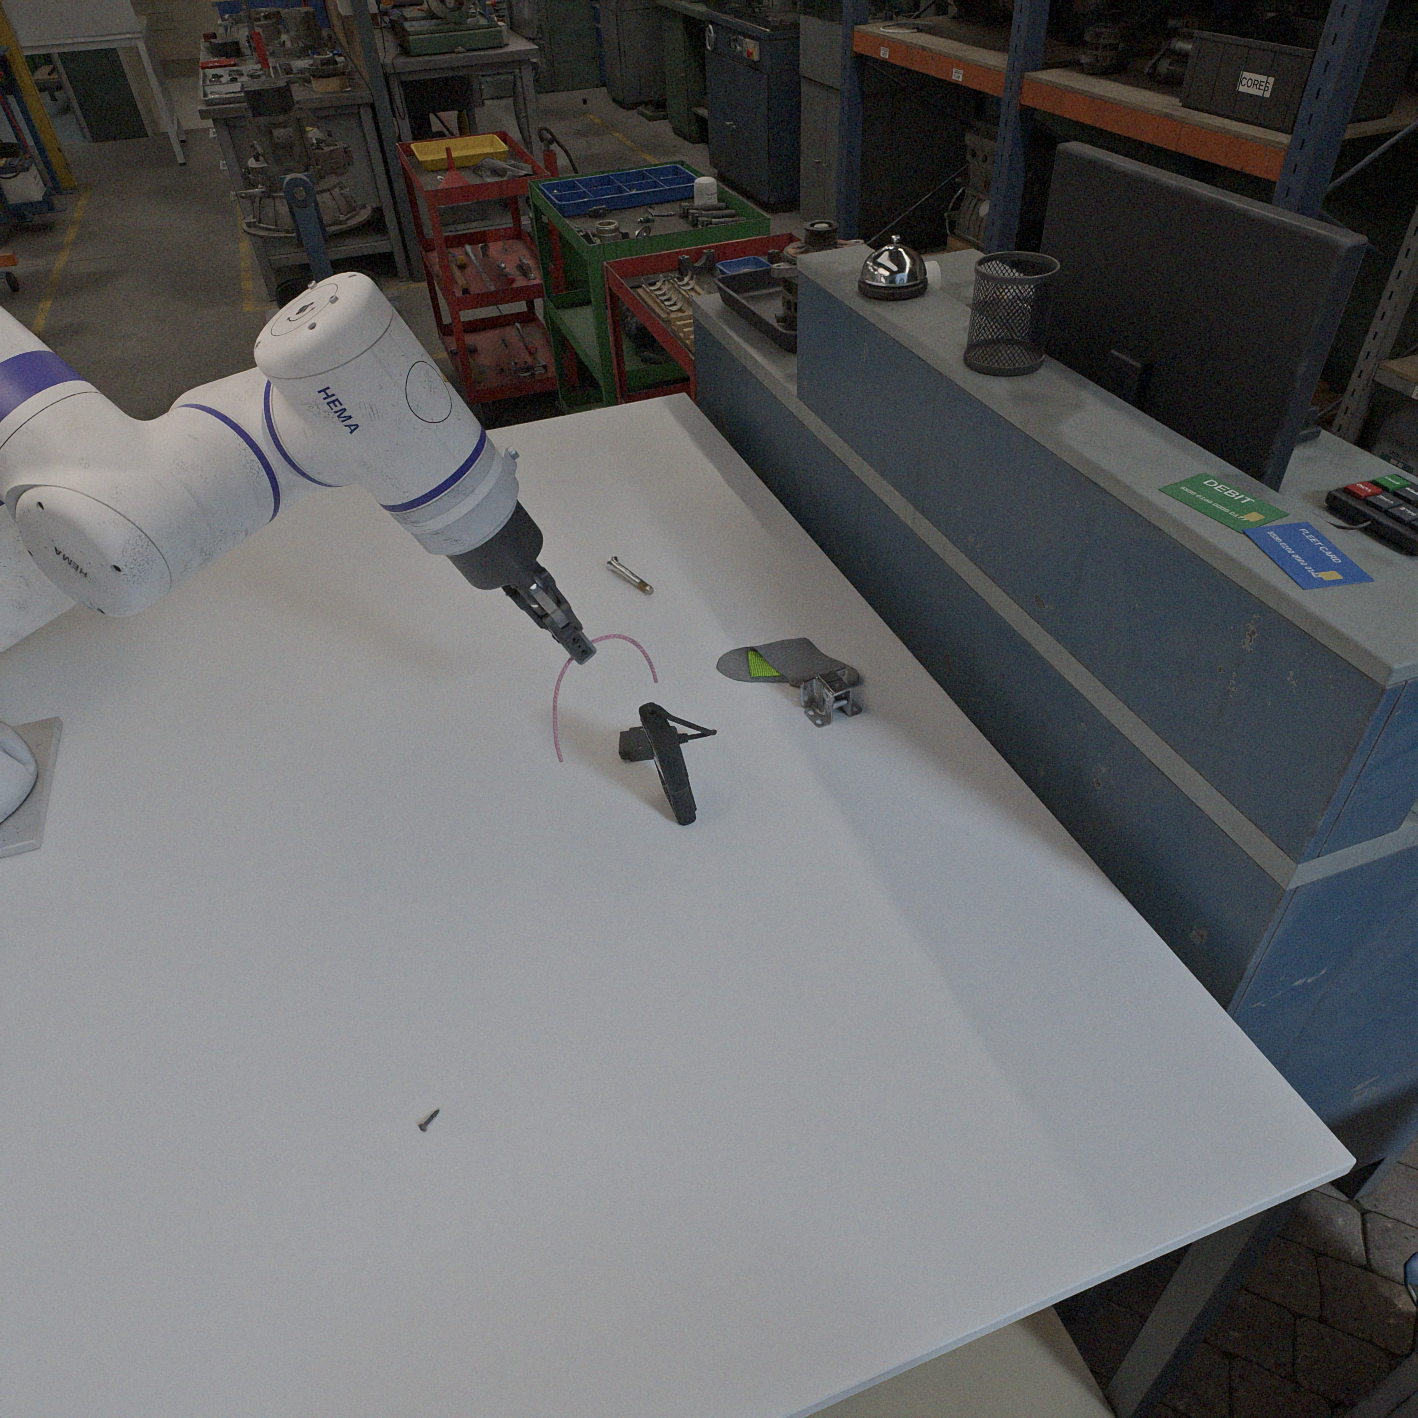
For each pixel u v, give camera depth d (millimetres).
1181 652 877
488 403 3972
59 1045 915
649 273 2563
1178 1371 1098
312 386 699
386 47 4859
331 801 1132
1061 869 1014
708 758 1157
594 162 6766
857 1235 762
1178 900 969
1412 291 2594
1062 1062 859
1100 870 1011
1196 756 893
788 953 953
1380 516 1160
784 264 1630
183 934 1002
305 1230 783
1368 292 3256
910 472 1248
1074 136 4296
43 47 6530
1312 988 982
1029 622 1085
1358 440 3384
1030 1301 724
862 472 1374
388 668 1311
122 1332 737
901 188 4890
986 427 1068
